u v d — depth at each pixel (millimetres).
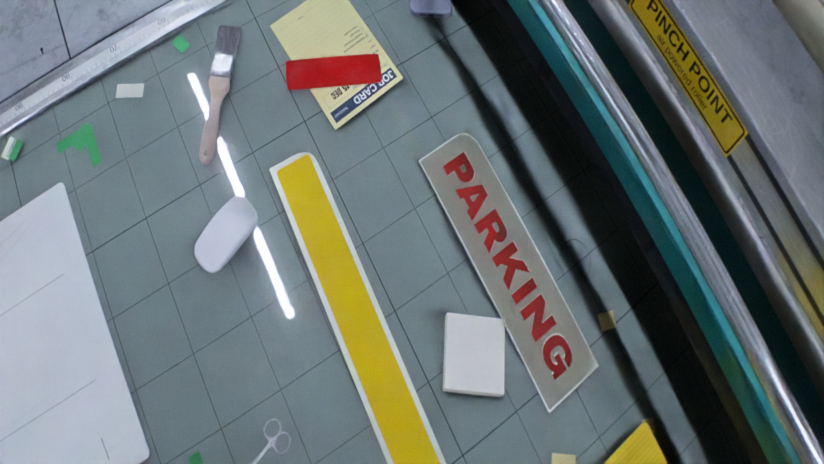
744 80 606
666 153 790
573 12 878
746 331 573
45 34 2232
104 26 2236
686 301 772
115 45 1095
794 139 578
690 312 769
